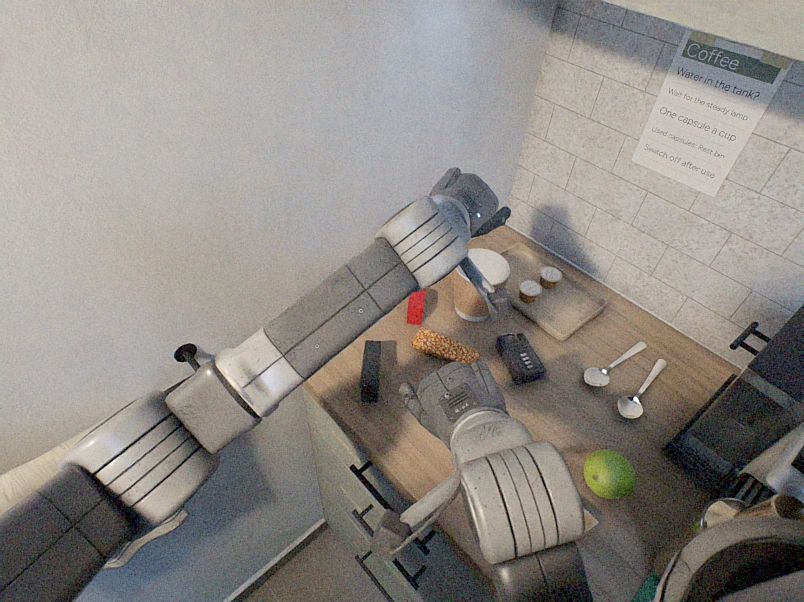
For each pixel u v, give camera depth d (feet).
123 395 2.139
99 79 1.409
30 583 0.906
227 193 1.924
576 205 3.220
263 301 2.421
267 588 4.528
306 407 3.197
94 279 1.743
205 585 3.788
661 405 2.682
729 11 1.280
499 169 3.304
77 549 1.019
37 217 1.501
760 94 2.219
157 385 2.245
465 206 1.773
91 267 1.710
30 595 0.894
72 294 1.718
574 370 2.812
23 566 0.914
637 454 2.467
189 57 1.544
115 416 1.197
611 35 2.571
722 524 0.643
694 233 2.737
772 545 0.626
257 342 1.255
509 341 2.802
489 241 3.590
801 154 2.215
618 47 2.573
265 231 2.172
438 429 1.475
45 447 2.007
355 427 2.470
